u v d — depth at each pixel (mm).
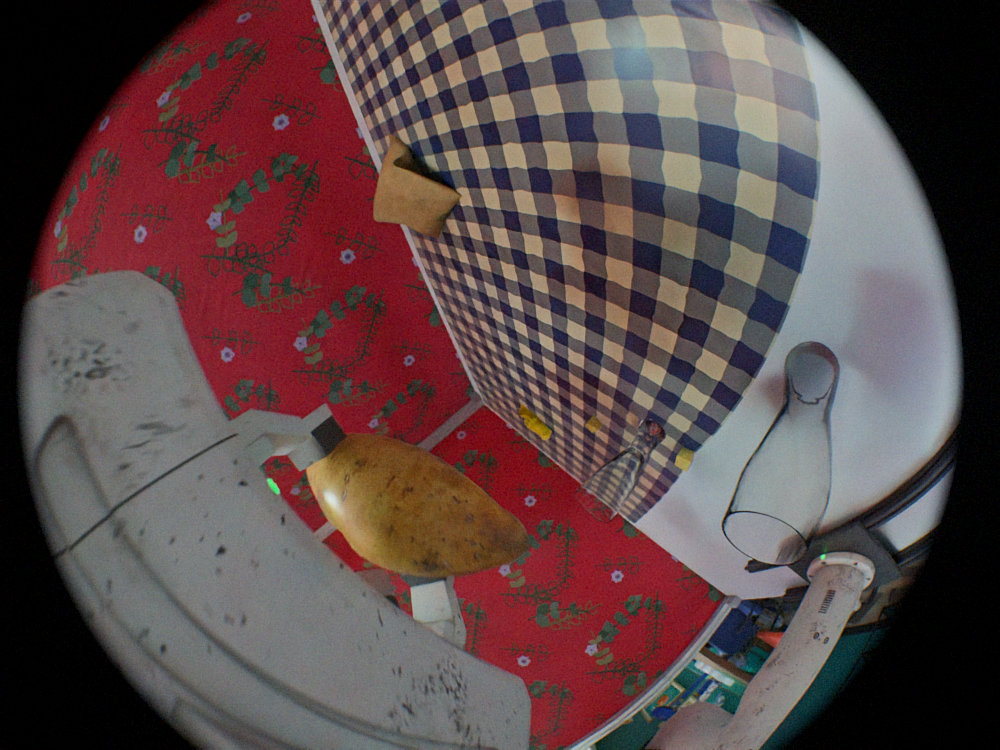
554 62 134
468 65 178
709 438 287
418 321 743
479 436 978
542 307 403
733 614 686
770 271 134
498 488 848
